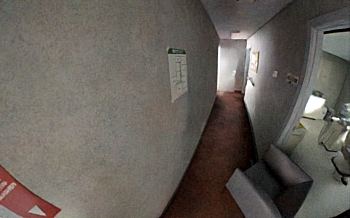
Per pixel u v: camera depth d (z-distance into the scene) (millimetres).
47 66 129
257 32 1819
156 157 650
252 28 1735
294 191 428
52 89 152
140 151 500
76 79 205
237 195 769
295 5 357
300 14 350
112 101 327
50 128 155
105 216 292
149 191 624
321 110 1498
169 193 1020
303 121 1924
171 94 701
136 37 354
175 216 941
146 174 570
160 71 547
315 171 739
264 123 1461
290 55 710
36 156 114
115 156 361
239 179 751
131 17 300
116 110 348
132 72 383
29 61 86
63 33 137
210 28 1664
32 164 101
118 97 347
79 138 232
